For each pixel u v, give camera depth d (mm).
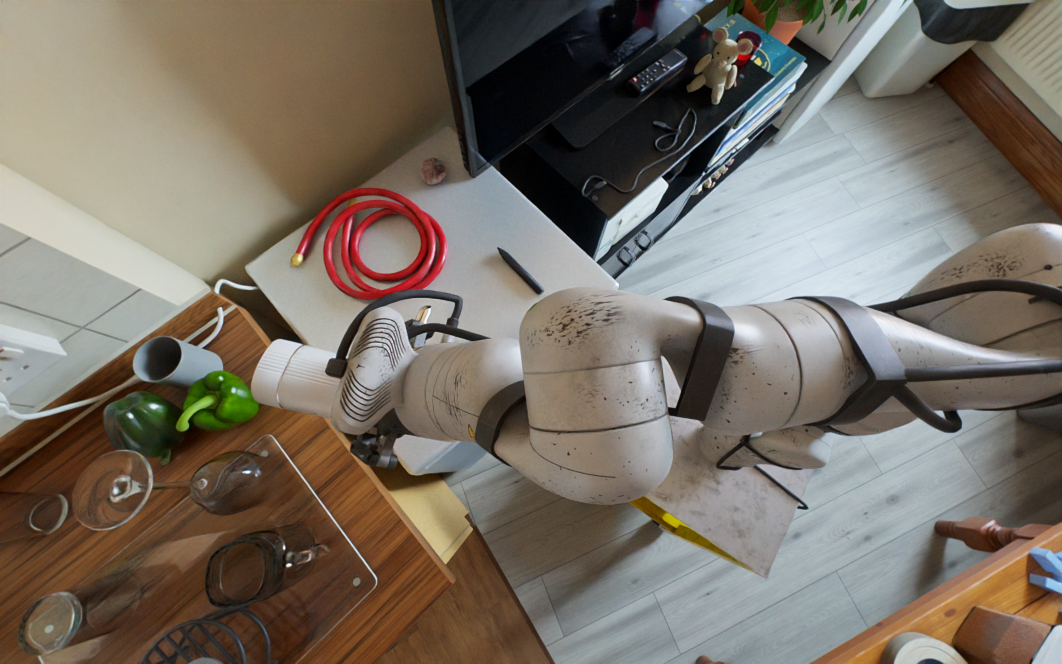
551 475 196
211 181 772
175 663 582
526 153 1091
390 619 629
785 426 224
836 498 1550
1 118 530
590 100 1077
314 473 690
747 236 1882
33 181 596
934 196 1968
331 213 920
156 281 701
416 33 849
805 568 1477
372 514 673
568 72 913
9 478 678
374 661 615
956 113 2125
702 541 1115
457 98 745
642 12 947
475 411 247
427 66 924
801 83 1568
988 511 1547
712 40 1170
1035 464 1602
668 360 249
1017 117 1956
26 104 537
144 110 627
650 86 1077
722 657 1390
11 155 561
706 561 1477
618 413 184
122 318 647
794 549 1494
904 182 1989
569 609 1424
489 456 1571
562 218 1182
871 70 2077
